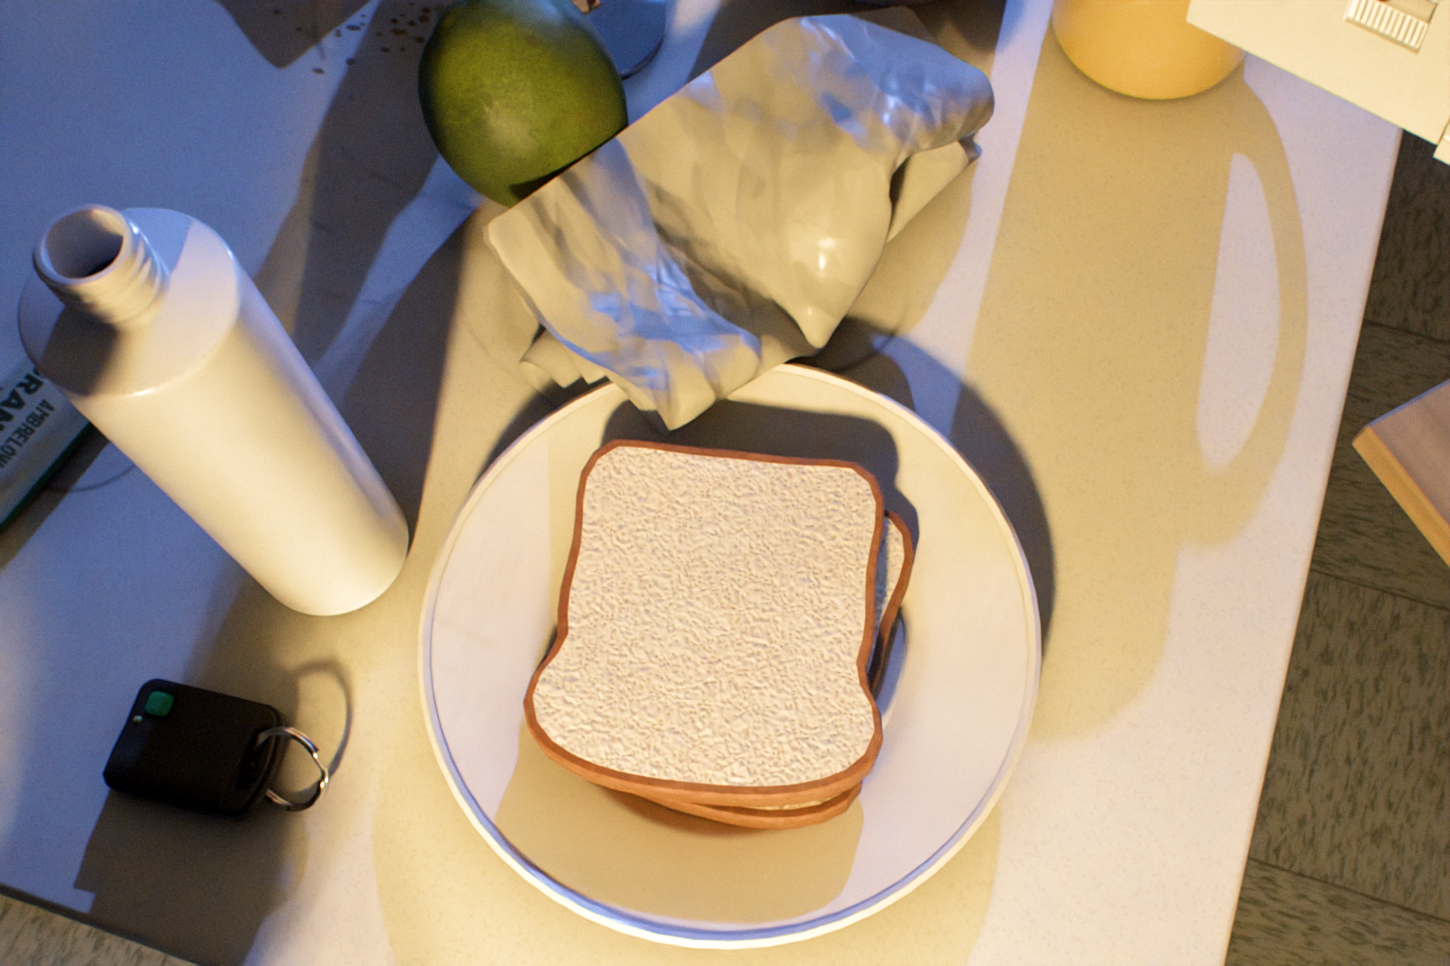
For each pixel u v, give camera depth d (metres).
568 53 0.401
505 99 0.398
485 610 0.397
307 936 0.380
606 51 0.418
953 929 0.380
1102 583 0.415
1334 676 1.184
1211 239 0.457
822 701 0.370
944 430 0.433
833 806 0.372
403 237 0.459
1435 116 0.233
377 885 0.385
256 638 0.410
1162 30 0.443
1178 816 0.391
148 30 0.489
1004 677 0.387
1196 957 0.378
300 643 0.410
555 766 0.385
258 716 0.390
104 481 0.428
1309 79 0.247
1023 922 0.381
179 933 0.381
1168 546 0.420
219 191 0.465
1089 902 0.383
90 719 0.402
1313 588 1.212
